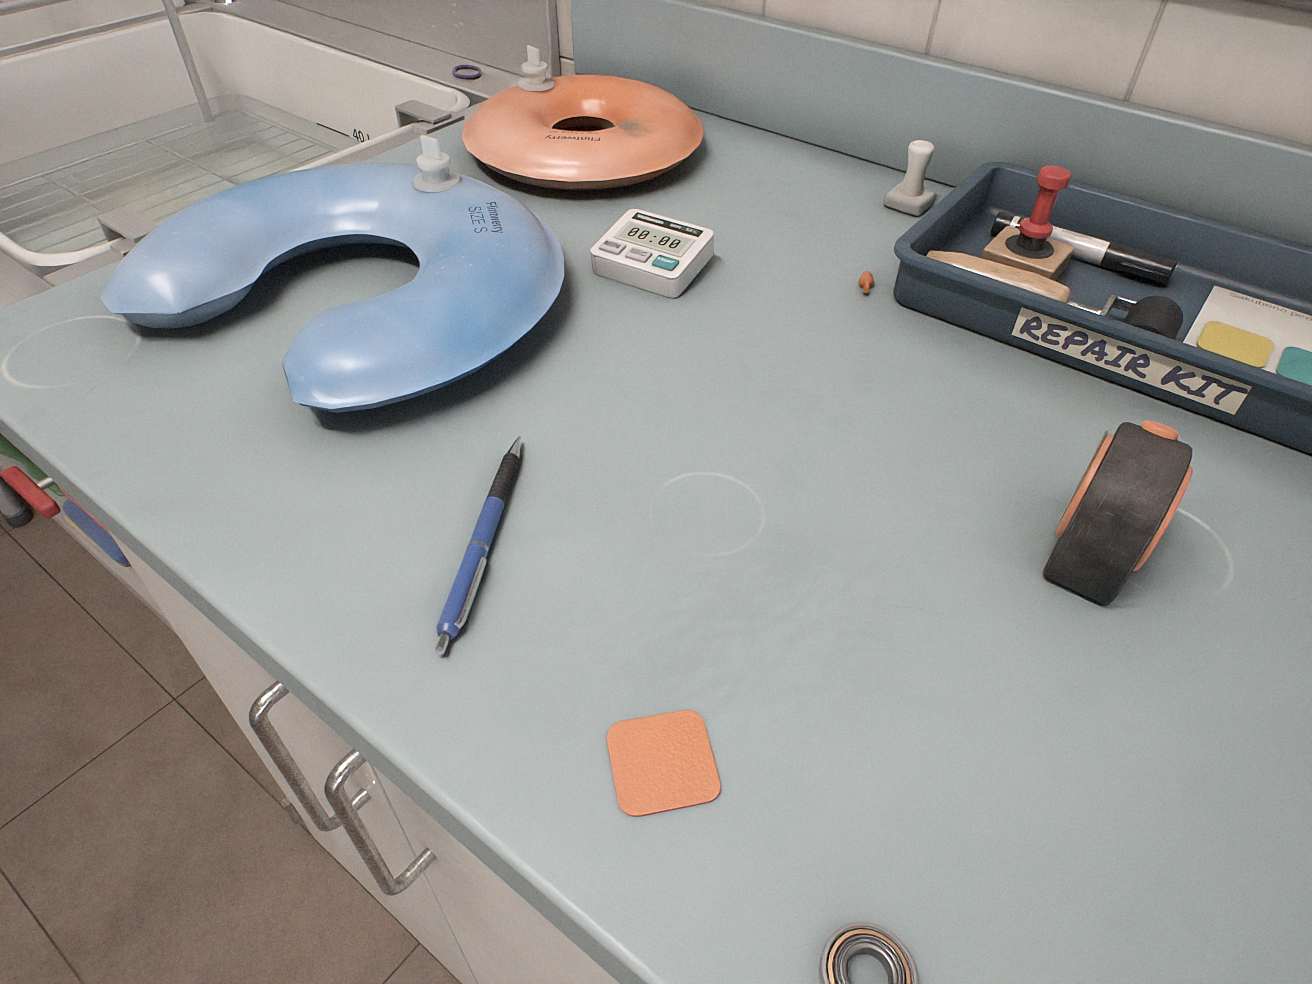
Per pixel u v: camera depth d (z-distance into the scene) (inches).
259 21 41.58
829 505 16.99
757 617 14.98
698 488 17.29
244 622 14.74
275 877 45.80
